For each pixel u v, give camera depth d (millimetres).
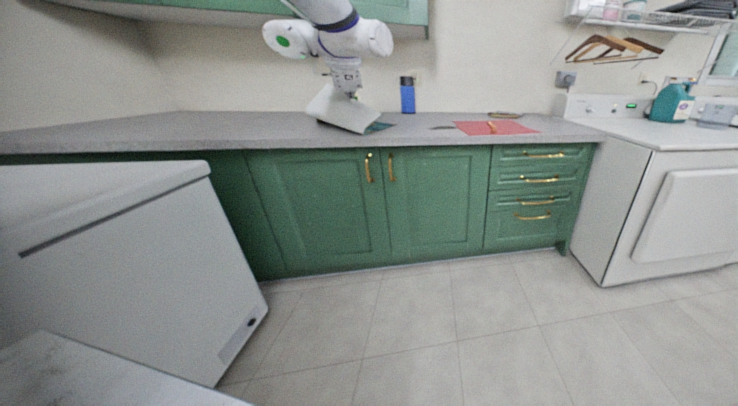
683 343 790
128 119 861
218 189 723
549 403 631
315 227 841
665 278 1058
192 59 1033
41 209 370
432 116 1169
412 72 1222
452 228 964
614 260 912
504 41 1252
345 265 1013
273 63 1095
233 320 681
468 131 838
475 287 980
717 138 843
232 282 680
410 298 921
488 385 664
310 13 396
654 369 715
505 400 634
